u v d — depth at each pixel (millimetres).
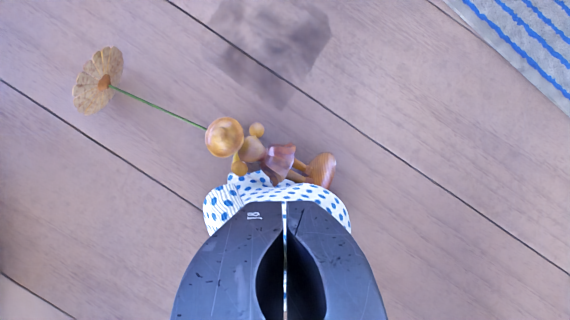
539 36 323
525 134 326
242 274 127
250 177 281
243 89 308
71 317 298
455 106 321
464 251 321
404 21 318
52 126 297
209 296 119
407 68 318
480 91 323
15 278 294
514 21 322
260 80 309
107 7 300
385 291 316
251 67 308
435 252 320
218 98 306
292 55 311
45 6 296
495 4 321
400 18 318
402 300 317
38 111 296
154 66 303
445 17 321
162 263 303
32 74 296
